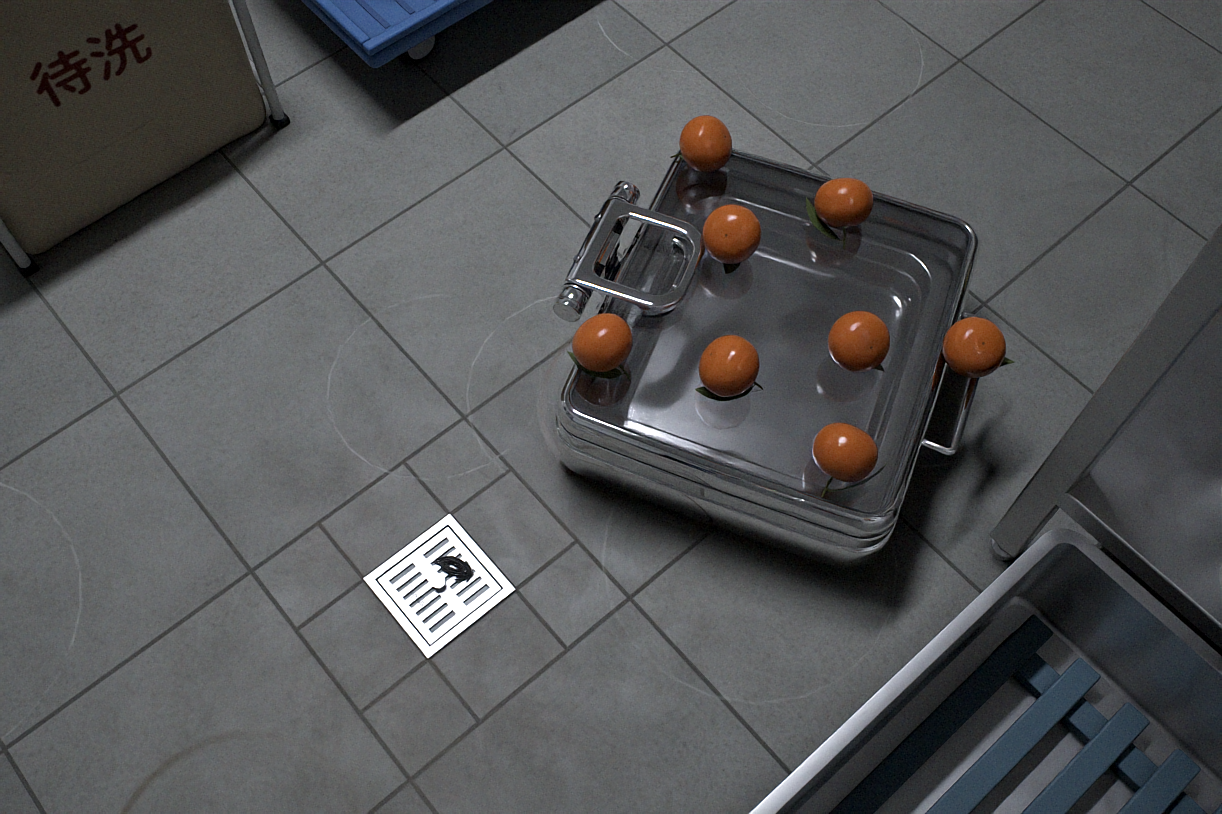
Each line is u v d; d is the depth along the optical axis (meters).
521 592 1.295
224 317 1.468
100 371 1.430
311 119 1.627
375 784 1.195
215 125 1.564
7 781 1.195
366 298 1.483
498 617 1.281
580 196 1.563
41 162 1.419
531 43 1.699
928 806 1.139
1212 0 1.747
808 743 1.216
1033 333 1.461
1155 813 1.108
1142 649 1.125
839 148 1.606
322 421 1.397
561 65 1.678
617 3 1.740
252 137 1.611
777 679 1.249
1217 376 1.200
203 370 1.431
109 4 1.329
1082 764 1.129
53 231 1.496
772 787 1.195
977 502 1.349
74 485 1.355
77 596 1.290
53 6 1.287
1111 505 1.130
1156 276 1.504
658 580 1.302
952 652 1.208
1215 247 0.825
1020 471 1.369
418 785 1.194
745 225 1.278
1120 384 0.985
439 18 1.555
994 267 1.510
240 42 1.497
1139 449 1.159
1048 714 1.153
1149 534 1.116
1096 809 1.138
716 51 1.692
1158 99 1.651
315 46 1.694
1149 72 1.676
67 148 1.428
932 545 1.324
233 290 1.488
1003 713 1.183
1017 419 1.402
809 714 1.231
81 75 1.370
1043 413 1.406
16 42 1.288
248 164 1.588
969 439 1.389
